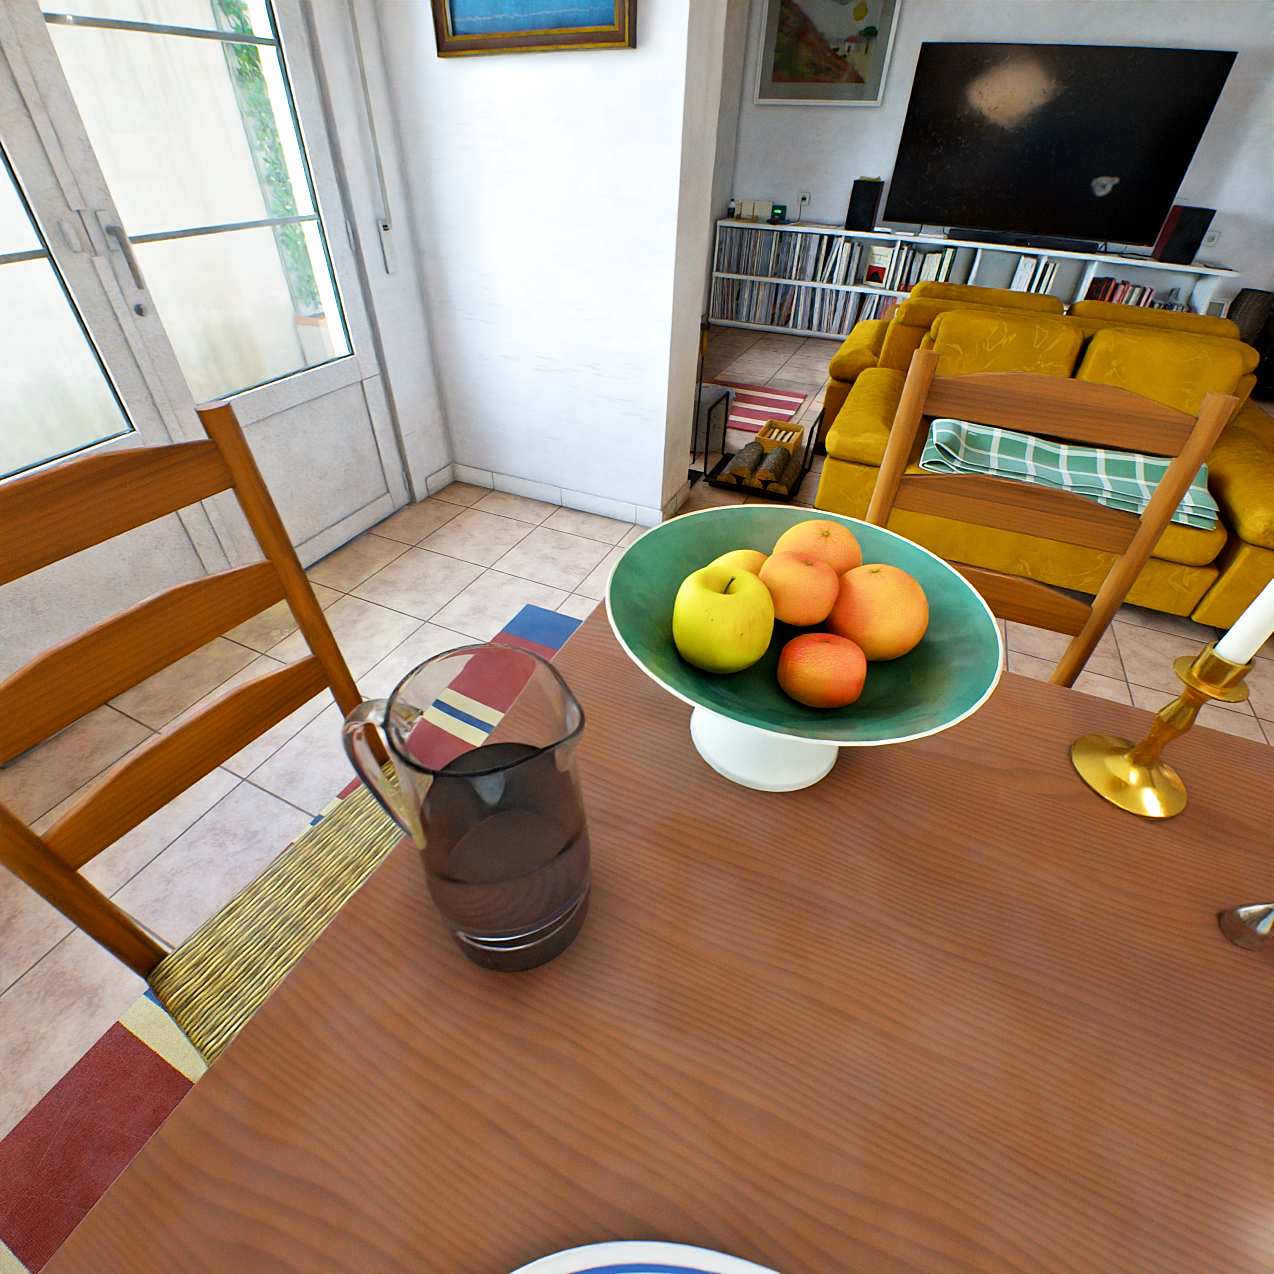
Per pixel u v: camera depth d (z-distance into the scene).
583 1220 0.301
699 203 1.814
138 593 1.606
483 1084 0.347
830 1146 0.326
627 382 2.065
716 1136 0.330
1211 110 3.325
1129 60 3.355
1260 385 3.964
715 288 4.916
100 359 1.370
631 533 2.332
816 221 4.650
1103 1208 0.303
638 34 1.484
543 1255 0.290
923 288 2.529
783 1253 0.292
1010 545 1.969
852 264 4.418
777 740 0.525
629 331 1.957
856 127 4.208
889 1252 0.292
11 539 0.474
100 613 1.531
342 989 0.385
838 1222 0.301
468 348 2.252
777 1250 0.293
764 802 0.504
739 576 0.435
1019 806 0.503
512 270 2.000
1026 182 3.885
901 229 4.451
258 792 1.384
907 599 0.429
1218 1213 0.299
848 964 0.403
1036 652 1.827
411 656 1.761
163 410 1.514
